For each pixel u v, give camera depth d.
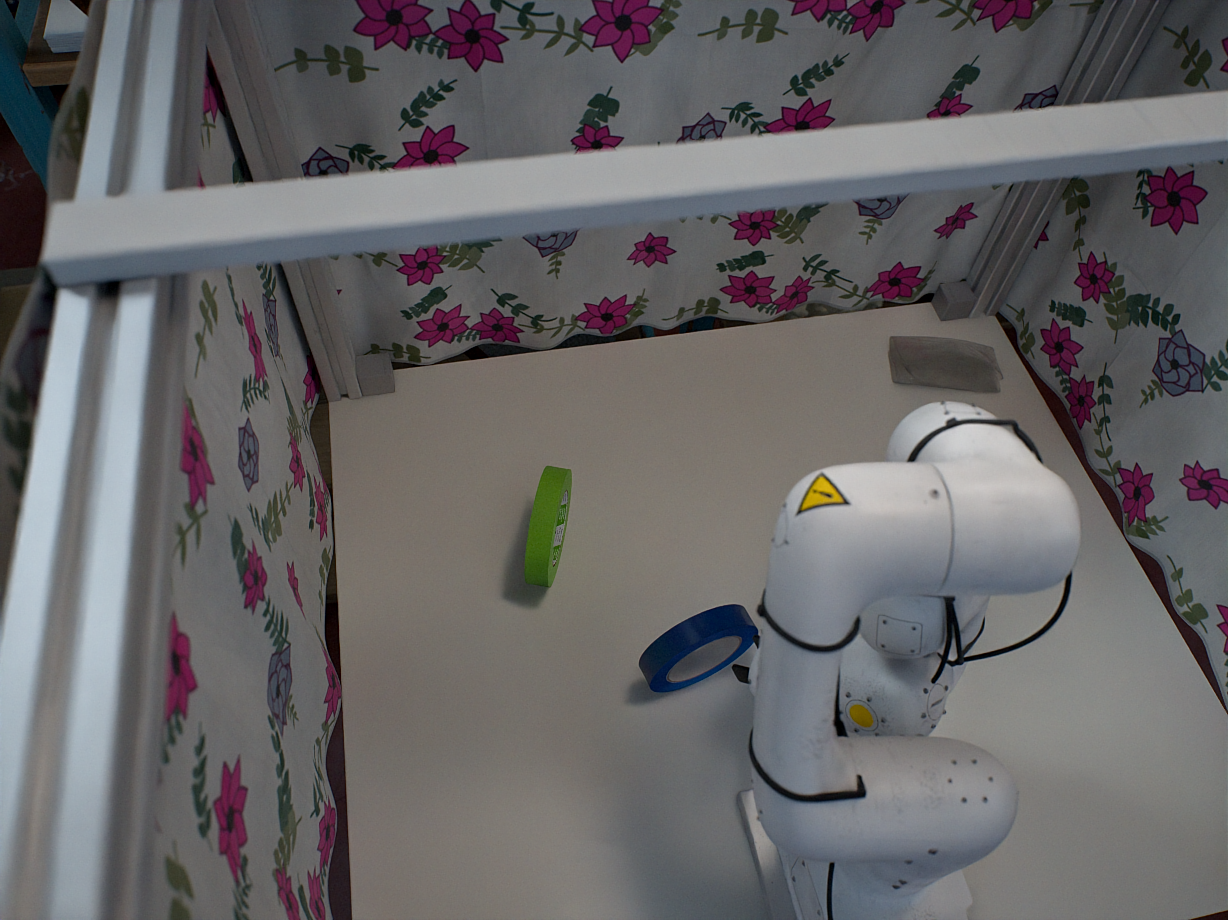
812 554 0.523
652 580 1.004
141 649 0.327
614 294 1.138
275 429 0.808
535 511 0.906
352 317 1.080
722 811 0.871
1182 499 0.973
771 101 0.953
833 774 0.584
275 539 0.792
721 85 0.929
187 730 0.503
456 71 0.863
